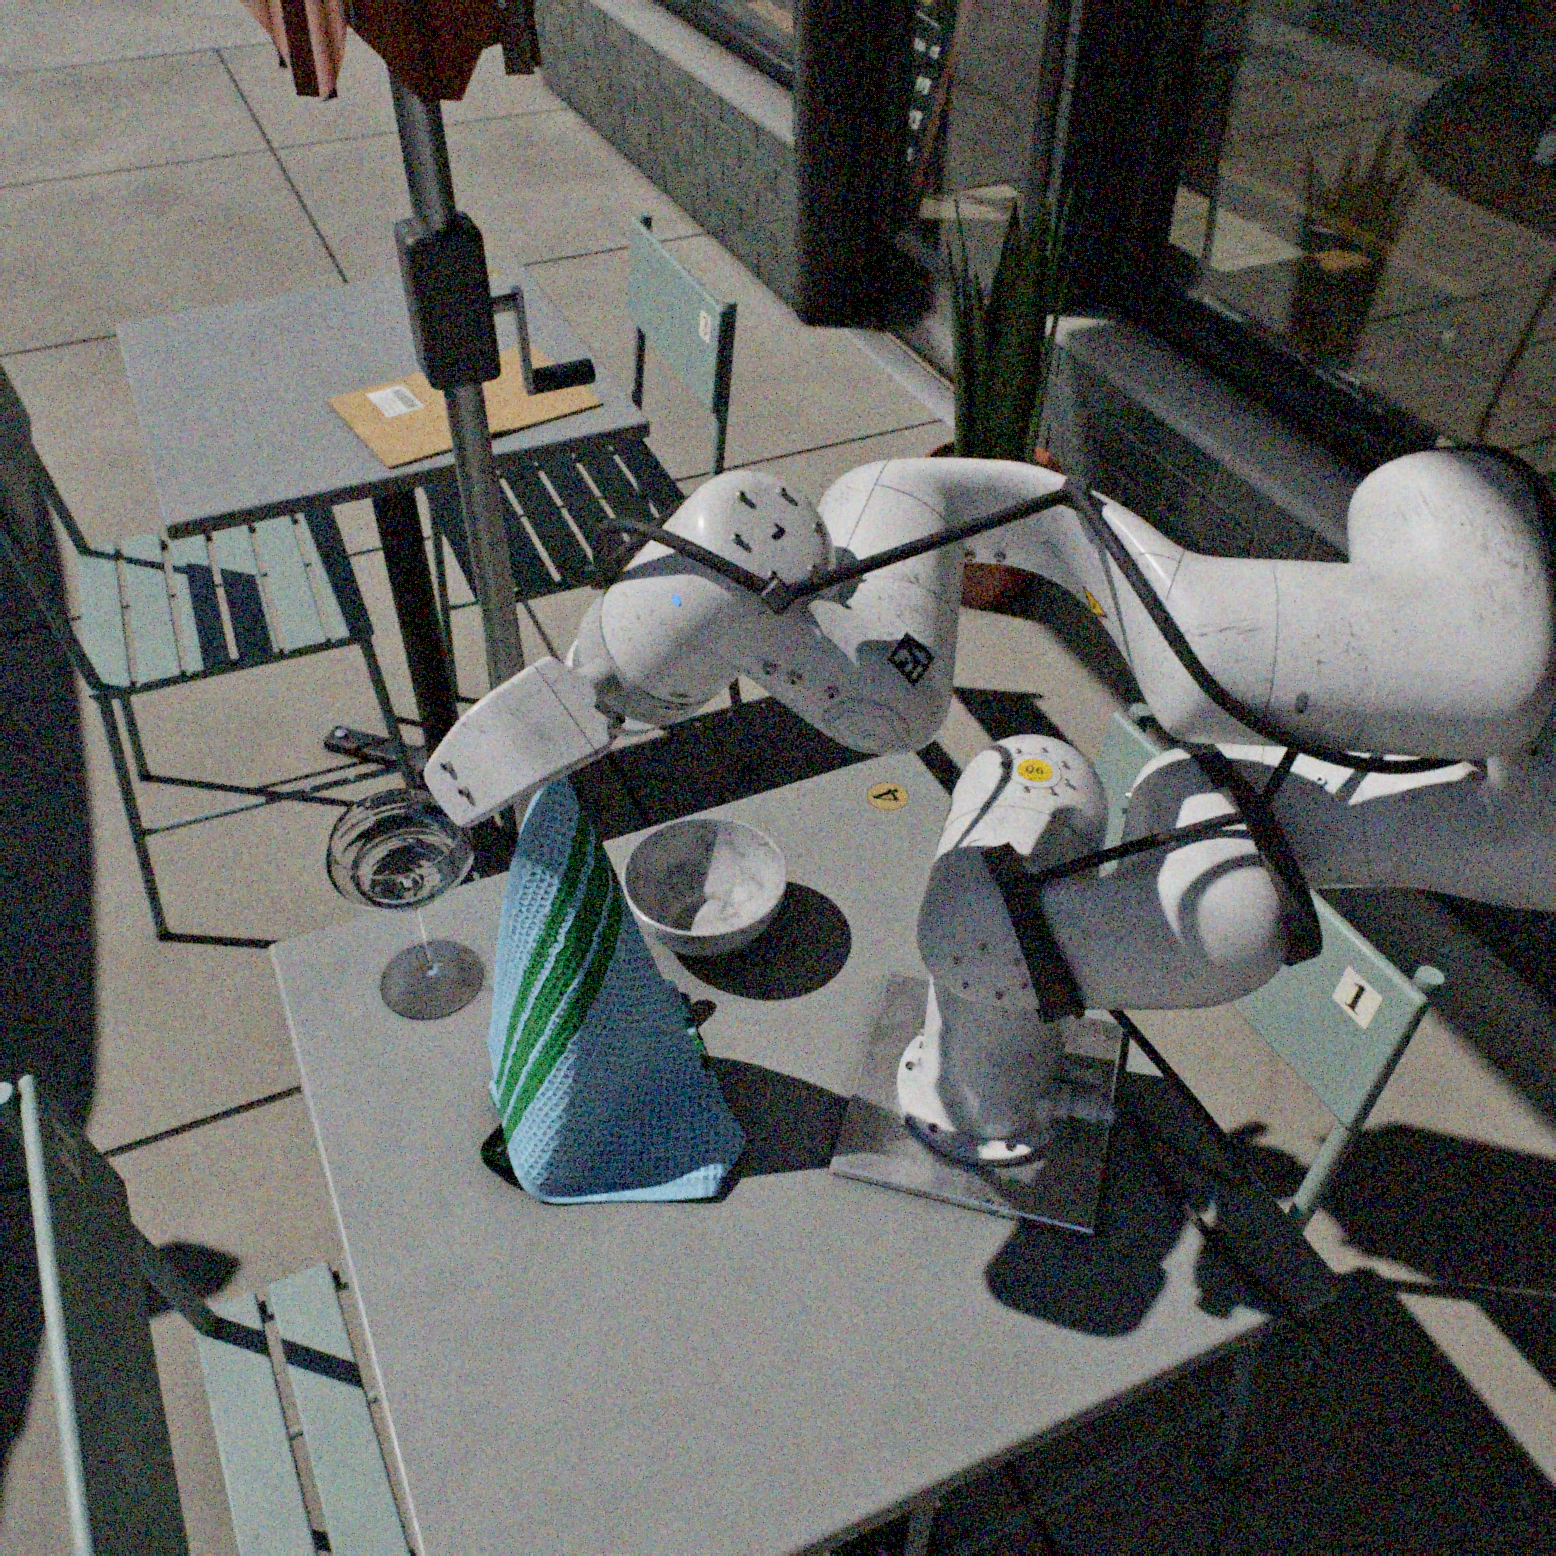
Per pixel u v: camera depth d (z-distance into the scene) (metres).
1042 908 0.744
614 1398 0.879
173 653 1.924
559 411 1.828
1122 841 0.789
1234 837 0.734
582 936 0.891
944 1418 0.869
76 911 2.187
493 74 5.407
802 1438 0.861
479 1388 0.884
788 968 1.137
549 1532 0.821
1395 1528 1.517
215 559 2.919
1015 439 2.574
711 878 1.188
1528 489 0.628
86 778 2.416
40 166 4.664
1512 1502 1.537
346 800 2.374
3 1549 1.504
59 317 3.792
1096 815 0.828
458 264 1.208
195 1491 1.548
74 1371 0.820
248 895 2.212
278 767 2.437
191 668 1.899
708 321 1.930
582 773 2.424
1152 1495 1.542
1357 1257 1.752
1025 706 2.557
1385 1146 1.870
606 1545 0.816
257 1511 1.100
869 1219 0.971
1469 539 0.613
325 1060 1.071
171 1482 0.897
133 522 3.025
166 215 4.338
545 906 0.884
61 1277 0.863
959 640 2.706
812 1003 1.111
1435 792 0.723
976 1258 0.949
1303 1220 1.198
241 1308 1.224
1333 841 0.748
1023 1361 0.896
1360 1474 1.559
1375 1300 1.710
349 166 4.655
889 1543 1.484
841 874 1.215
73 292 3.913
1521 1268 1.741
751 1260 0.948
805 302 3.704
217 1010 2.043
